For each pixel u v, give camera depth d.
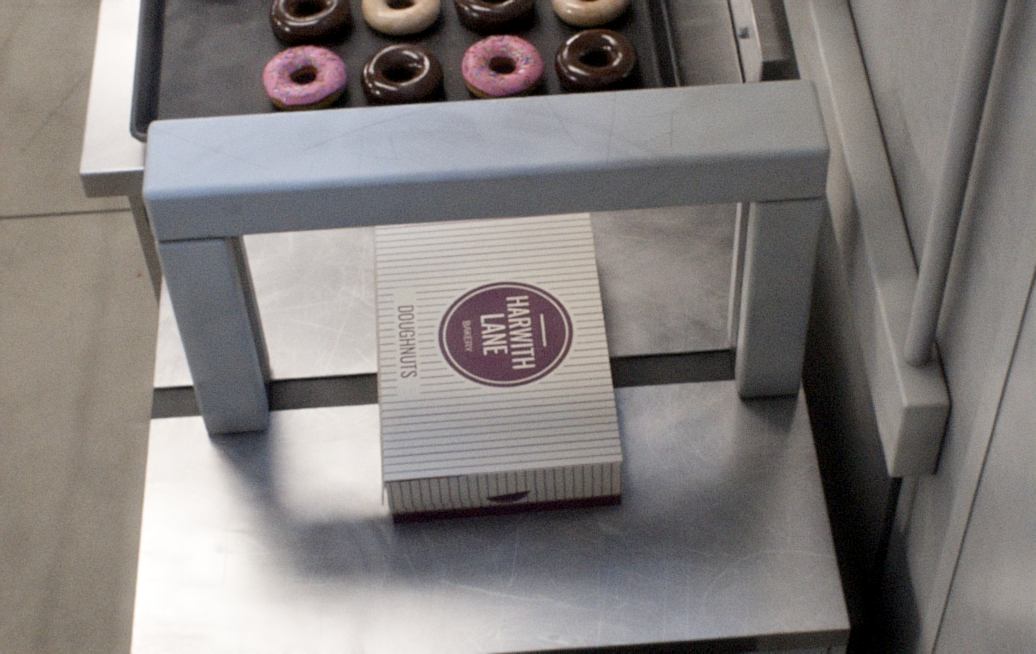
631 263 1.901
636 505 1.714
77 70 3.434
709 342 1.833
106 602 2.711
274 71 2.046
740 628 1.630
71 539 2.782
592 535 1.694
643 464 1.743
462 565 1.678
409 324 1.768
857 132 1.688
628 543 1.688
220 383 1.715
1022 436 1.300
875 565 1.734
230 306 1.634
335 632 1.637
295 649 1.628
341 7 2.113
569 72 2.039
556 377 1.723
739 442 1.756
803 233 1.610
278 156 1.546
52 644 2.669
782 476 1.730
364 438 1.770
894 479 1.625
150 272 2.181
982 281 1.379
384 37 2.123
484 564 1.678
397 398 1.712
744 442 1.756
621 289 1.879
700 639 1.624
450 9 2.151
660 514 1.707
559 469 1.660
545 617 1.641
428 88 2.031
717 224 1.932
